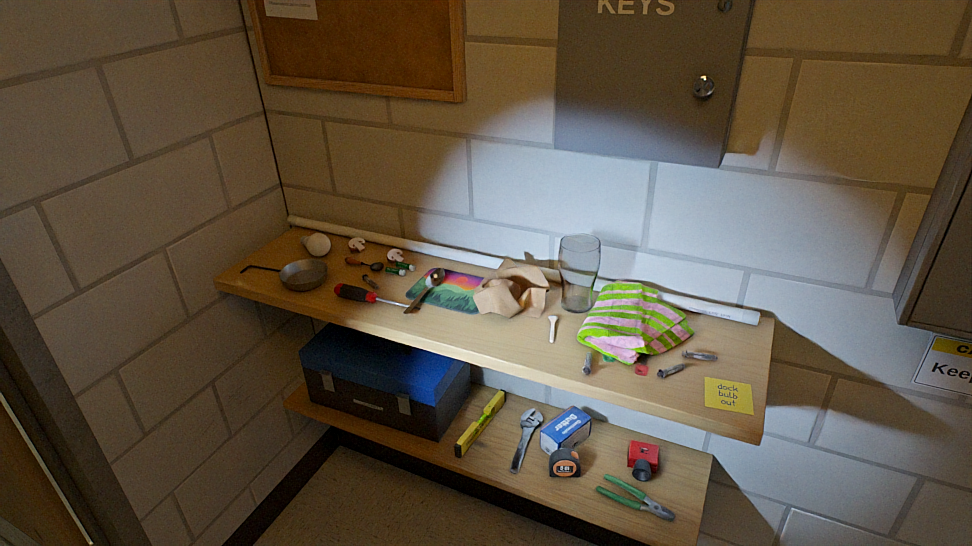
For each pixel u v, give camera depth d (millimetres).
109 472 1330
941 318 967
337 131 1467
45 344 1148
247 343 1656
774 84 998
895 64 914
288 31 1367
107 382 1294
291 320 1805
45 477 1377
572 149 1117
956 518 1239
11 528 1676
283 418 1864
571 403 1565
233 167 1487
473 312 1251
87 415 1268
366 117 1408
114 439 1338
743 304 1217
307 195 1624
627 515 1302
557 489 1367
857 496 1318
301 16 1330
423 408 1456
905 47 899
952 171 897
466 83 1244
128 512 1397
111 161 1206
